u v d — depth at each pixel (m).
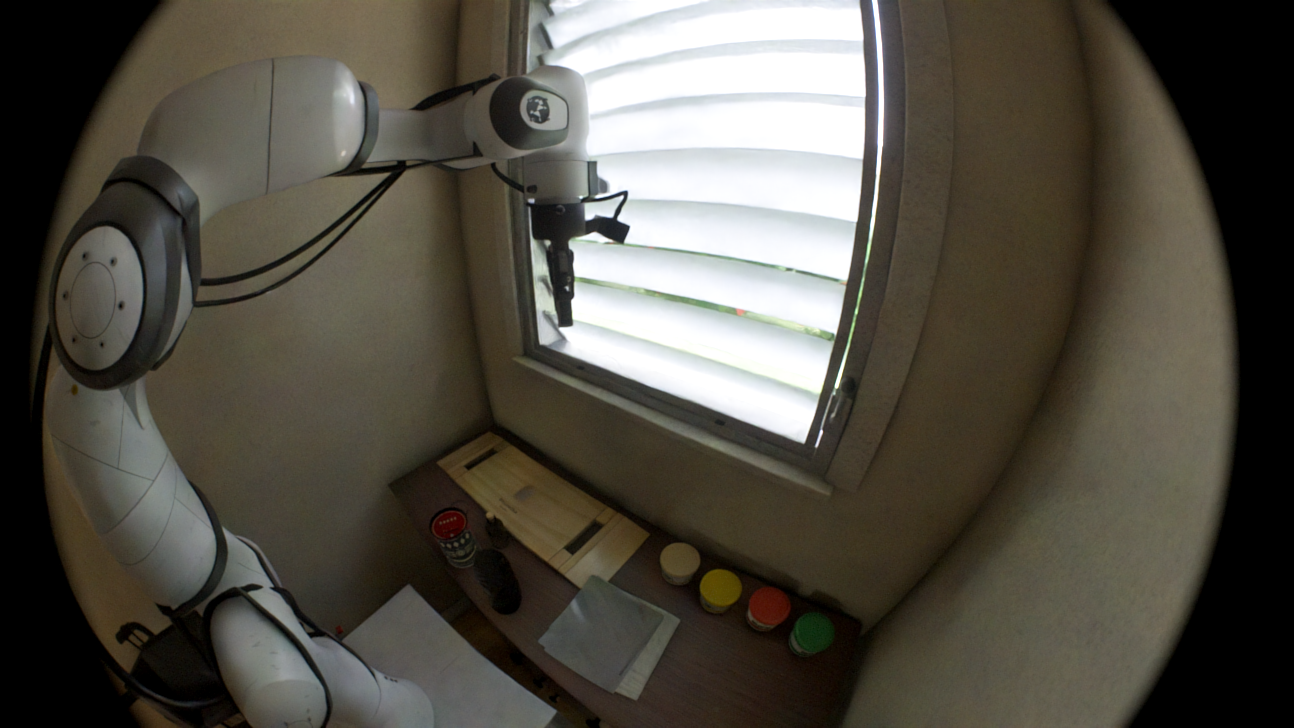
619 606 0.569
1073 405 0.168
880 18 0.194
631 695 0.426
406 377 0.829
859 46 0.236
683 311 0.597
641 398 0.660
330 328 0.624
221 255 0.355
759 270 0.445
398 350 0.790
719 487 0.618
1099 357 0.131
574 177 0.390
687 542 0.741
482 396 1.061
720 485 0.615
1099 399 0.126
